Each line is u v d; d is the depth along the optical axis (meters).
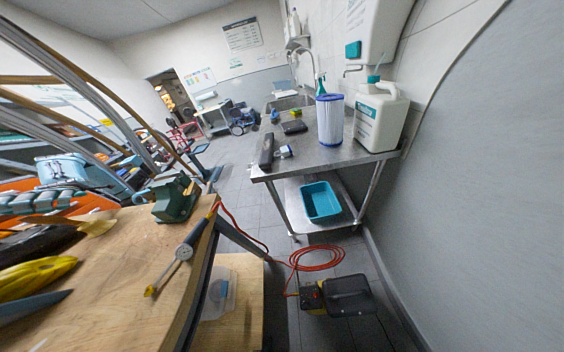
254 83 2.913
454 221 0.301
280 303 0.768
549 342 0.257
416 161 0.401
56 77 0.614
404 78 0.350
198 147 1.898
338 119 0.473
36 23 1.723
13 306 0.271
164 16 1.860
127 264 0.327
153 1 1.638
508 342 0.297
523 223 0.223
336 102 0.427
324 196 1.149
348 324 0.624
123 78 2.257
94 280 0.314
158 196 0.426
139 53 2.249
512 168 0.215
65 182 0.492
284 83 2.045
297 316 0.694
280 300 0.783
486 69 0.221
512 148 0.212
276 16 2.043
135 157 0.763
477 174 0.247
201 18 1.998
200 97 2.892
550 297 0.234
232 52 2.409
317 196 1.165
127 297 0.265
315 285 0.608
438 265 0.362
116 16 1.768
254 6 1.942
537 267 0.230
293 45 1.354
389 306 0.640
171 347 0.214
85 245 0.419
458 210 0.289
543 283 0.233
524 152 0.206
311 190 1.180
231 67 2.623
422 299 0.446
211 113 3.316
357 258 0.892
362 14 0.325
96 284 0.304
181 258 0.298
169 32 2.086
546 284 0.231
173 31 2.081
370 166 0.739
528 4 0.200
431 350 0.486
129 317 0.238
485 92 0.223
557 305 0.233
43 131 0.718
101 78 1.912
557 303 0.232
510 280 0.256
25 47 0.573
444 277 0.354
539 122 0.195
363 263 0.853
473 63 0.230
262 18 2.052
